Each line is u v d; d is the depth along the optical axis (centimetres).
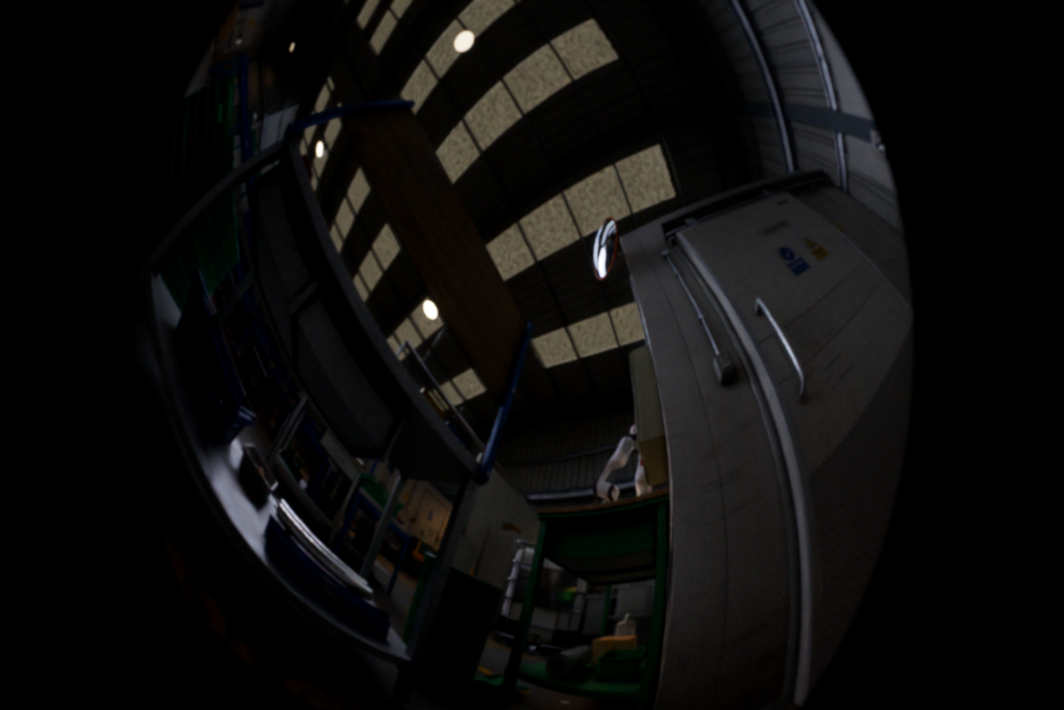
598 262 193.7
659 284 140.6
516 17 256.6
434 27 282.1
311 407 137.0
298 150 26.7
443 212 82.8
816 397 20.7
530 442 860.2
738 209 107.8
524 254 615.8
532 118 409.7
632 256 188.8
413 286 774.1
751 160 188.1
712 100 206.0
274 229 27.5
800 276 41.2
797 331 37.5
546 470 734.9
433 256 74.0
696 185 340.6
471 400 998.3
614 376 717.9
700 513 49.7
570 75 314.3
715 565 34.3
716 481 51.7
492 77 368.9
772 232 69.0
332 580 28.8
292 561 17.9
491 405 988.7
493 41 307.3
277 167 23.6
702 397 75.3
